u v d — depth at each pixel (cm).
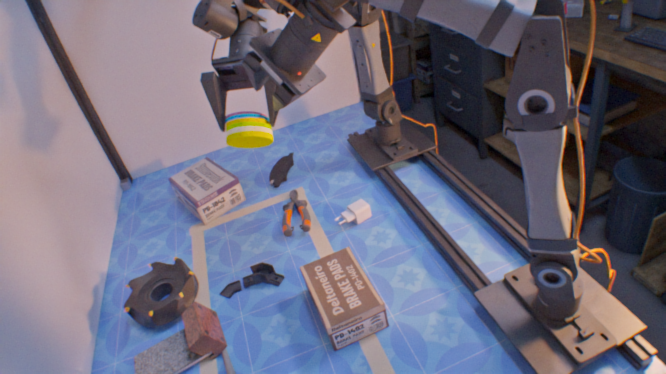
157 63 120.4
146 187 129.0
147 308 80.2
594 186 188.6
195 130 134.4
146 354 74.7
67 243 83.9
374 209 98.4
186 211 113.4
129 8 110.6
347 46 137.0
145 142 130.8
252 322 78.0
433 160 104.8
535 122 43.4
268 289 84.2
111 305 88.7
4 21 84.5
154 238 106.1
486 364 62.2
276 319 77.6
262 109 138.4
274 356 71.0
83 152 108.7
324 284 73.9
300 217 101.5
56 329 68.8
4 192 67.4
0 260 60.3
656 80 123.1
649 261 160.7
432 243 85.7
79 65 113.3
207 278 90.2
